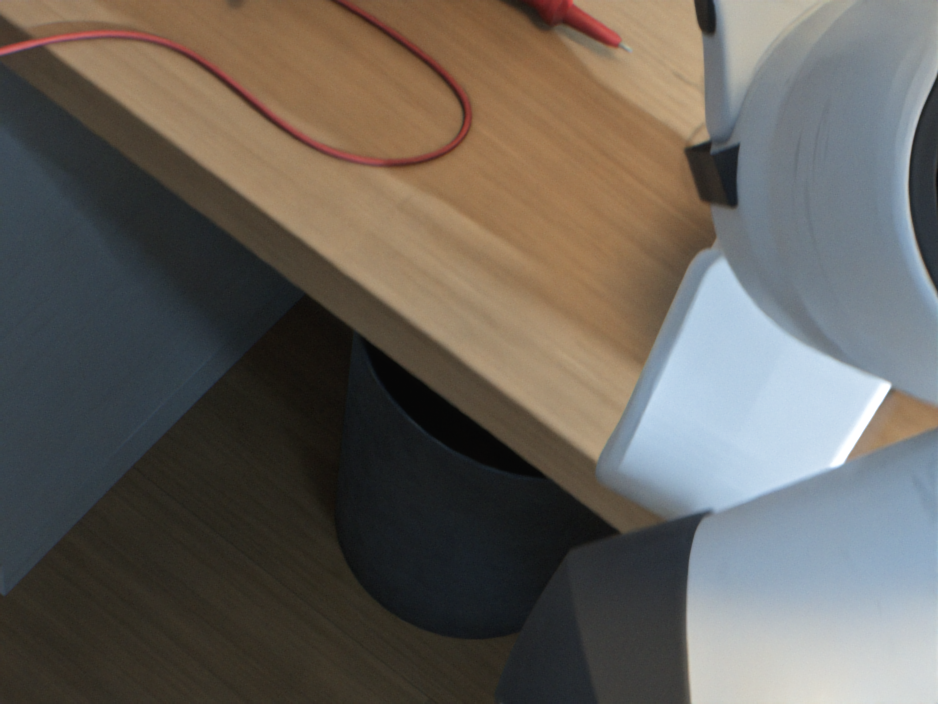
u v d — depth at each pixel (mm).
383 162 809
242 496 1580
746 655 406
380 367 1537
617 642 409
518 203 822
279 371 1625
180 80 802
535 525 1400
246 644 1540
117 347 1383
